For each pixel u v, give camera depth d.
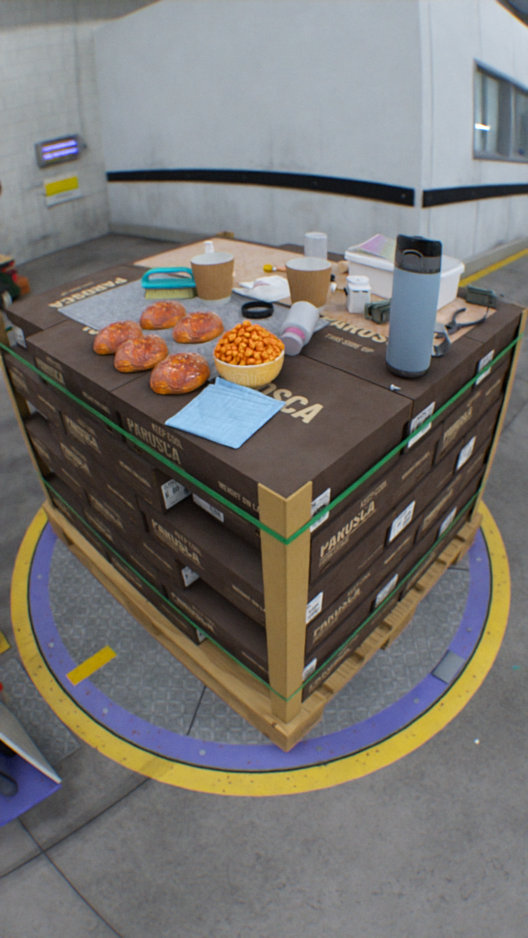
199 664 1.260
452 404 0.996
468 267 3.975
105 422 0.981
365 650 1.264
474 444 1.263
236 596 0.934
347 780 1.103
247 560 0.892
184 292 1.204
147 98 4.271
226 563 0.888
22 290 4.186
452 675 1.311
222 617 1.086
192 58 3.600
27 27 3.525
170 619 1.350
